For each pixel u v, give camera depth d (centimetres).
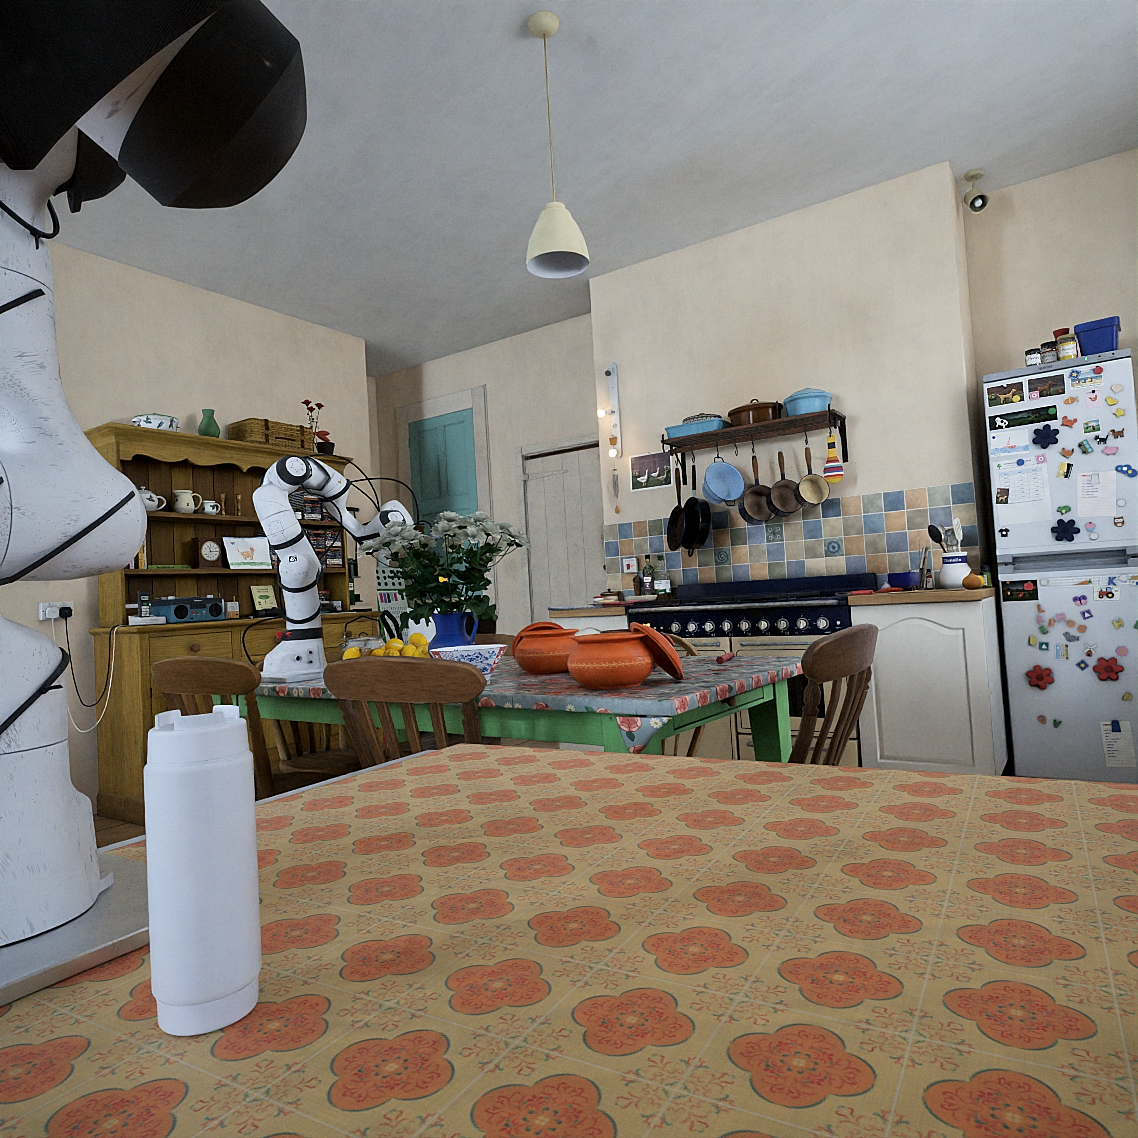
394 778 113.2
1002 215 400.2
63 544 64.6
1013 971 48.4
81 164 61.2
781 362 415.6
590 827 83.7
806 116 328.5
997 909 57.4
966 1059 39.9
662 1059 41.5
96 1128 38.5
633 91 305.4
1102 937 52.2
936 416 373.0
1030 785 89.9
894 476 383.7
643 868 70.3
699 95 310.3
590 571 541.7
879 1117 36.0
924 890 61.7
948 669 314.2
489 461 591.3
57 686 61.5
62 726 64.9
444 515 238.1
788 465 413.5
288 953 57.0
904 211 381.0
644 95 308.3
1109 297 374.7
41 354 64.6
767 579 416.4
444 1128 37.0
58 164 60.8
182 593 435.3
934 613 317.1
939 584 371.7
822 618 342.3
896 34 282.1
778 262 416.5
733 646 365.6
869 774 99.3
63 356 397.8
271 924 62.6
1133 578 320.6
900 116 332.4
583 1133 36.1
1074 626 332.6
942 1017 43.8
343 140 326.2
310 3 251.7
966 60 298.6
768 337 419.6
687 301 446.5
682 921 58.6
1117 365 324.1
